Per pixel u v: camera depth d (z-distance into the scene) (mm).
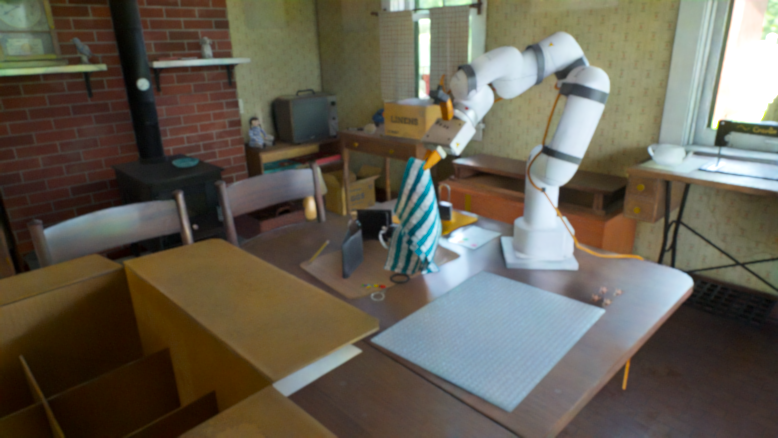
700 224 2480
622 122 2633
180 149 3389
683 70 2350
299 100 3846
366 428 747
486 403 791
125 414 633
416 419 762
